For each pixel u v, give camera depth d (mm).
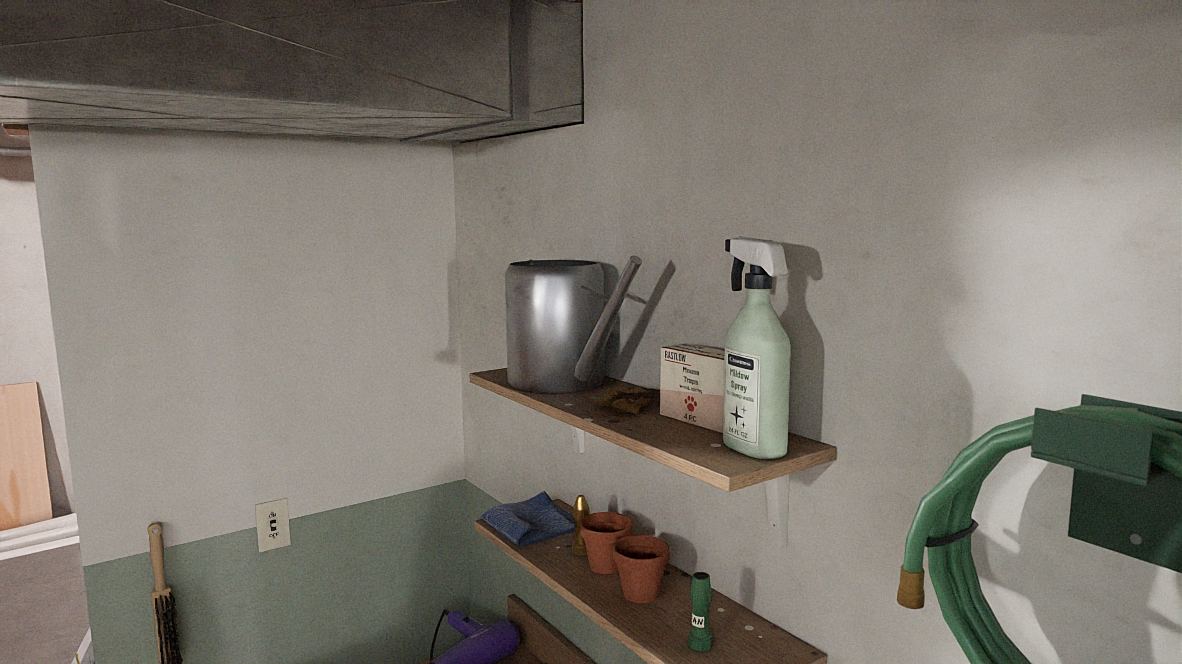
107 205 1499
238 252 1644
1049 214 766
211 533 1685
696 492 1256
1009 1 778
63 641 2881
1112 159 716
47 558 2874
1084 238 742
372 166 1784
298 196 1699
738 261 985
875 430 960
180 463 1631
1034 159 773
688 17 1162
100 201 1491
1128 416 682
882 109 908
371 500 1887
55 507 3310
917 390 906
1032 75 767
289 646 1816
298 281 1722
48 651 2854
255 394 1700
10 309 3134
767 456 953
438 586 2023
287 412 1745
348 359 1809
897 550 951
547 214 1554
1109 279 728
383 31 1191
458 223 1906
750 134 1083
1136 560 733
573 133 1448
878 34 902
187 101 1096
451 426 1985
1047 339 780
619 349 1395
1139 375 715
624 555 1239
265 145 1647
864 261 949
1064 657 797
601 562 1285
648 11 1237
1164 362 698
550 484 1654
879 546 972
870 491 975
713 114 1139
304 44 1128
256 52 1093
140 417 1578
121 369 1547
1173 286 686
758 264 943
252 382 1693
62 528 3067
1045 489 796
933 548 803
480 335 1865
